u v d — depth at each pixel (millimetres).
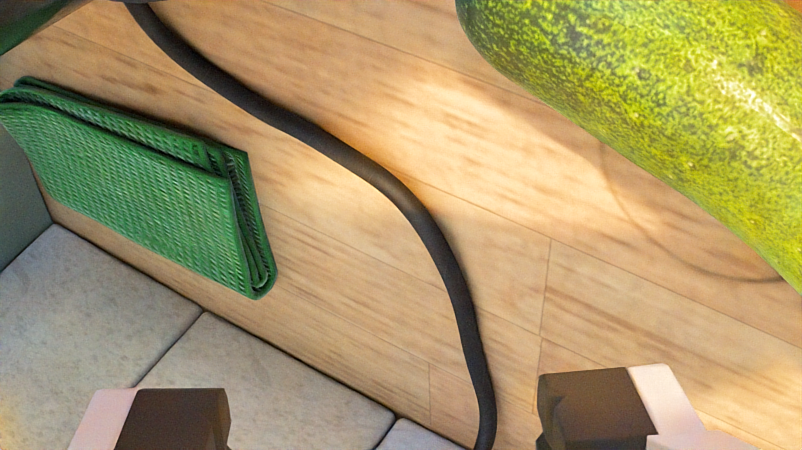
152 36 277
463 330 295
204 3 266
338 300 337
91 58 319
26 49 341
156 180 323
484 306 292
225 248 326
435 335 318
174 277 400
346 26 242
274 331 381
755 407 256
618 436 95
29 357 381
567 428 97
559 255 258
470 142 247
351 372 369
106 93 329
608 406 100
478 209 263
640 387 104
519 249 265
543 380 107
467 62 229
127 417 98
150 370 380
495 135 240
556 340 284
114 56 310
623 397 102
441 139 252
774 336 234
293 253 332
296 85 269
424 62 236
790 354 235
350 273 321
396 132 260
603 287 257
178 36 283
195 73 280
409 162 265
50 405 366
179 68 294
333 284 331
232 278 336
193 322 399
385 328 333
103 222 368
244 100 277
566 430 96
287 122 271
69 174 360
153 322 394
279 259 340
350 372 369
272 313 372
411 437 361
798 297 221
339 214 301
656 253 238
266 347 388
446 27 224
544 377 107
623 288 253
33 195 415
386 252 301
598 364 281
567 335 280
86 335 389
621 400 101
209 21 270
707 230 223
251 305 377
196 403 102
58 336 389
